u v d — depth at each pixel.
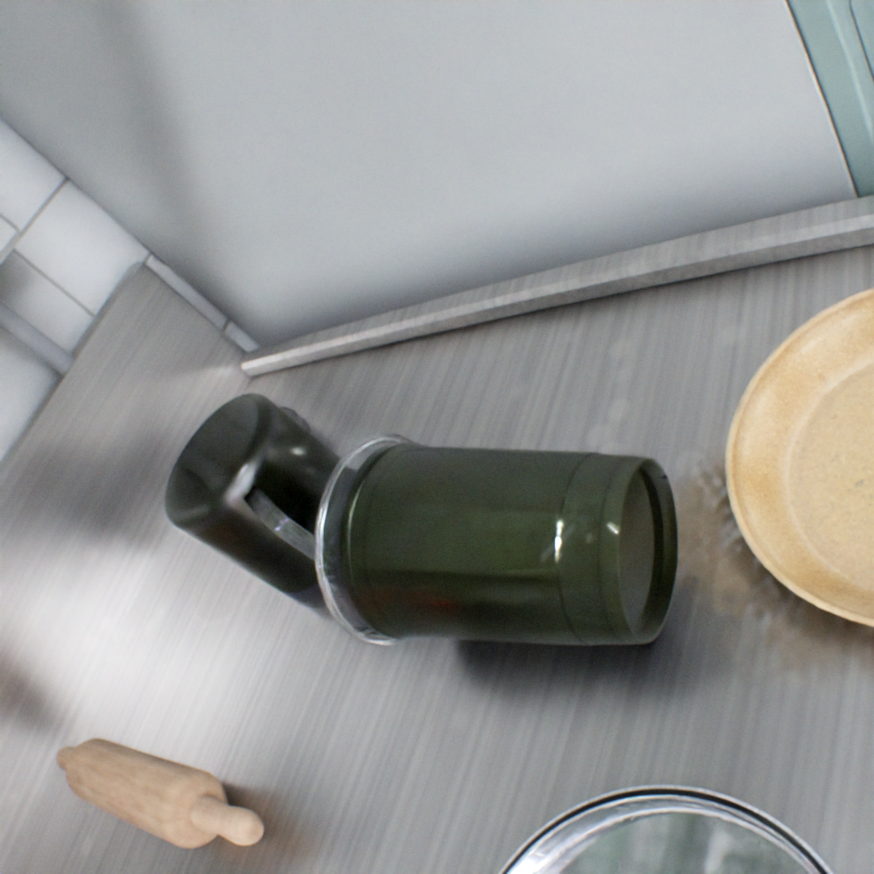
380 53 0.367
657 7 0.294
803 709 0.223
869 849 0.185
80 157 0.531
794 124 0.317
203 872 0.346
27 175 0.537
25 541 0.504
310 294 0.593
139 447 0.581
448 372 0.470
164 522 0.593
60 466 0.529
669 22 0.298
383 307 0.574
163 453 0.597
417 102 0.389
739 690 0.241
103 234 0.588
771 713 0.229
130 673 0.506
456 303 0.478
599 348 0.392
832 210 0.316
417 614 0.281
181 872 0.355
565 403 0.385
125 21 0.397
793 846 0.185
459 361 0.469
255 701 0.401
